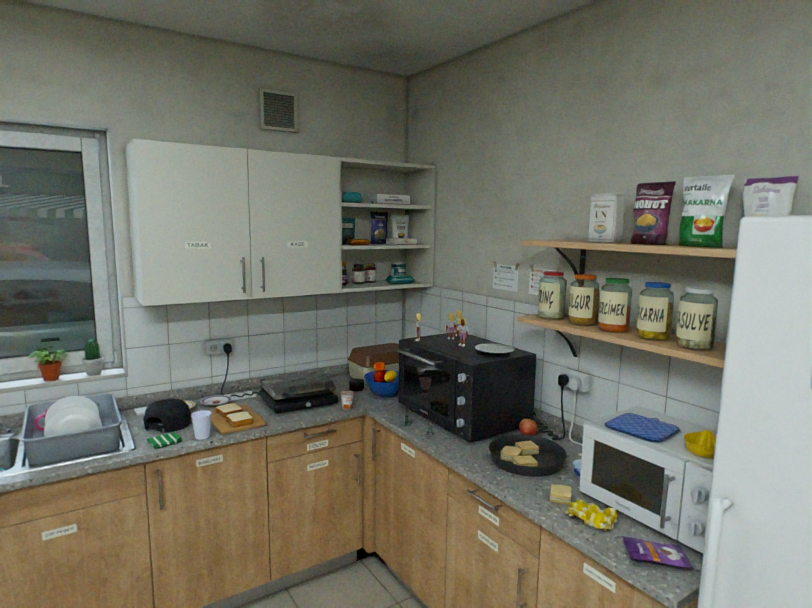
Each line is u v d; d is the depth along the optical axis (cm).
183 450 215.5
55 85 225.6
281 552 251.2
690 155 181.0
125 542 211.7
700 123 177.5
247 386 288.6
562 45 222.4
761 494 109.3
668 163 187.7
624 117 200.8
